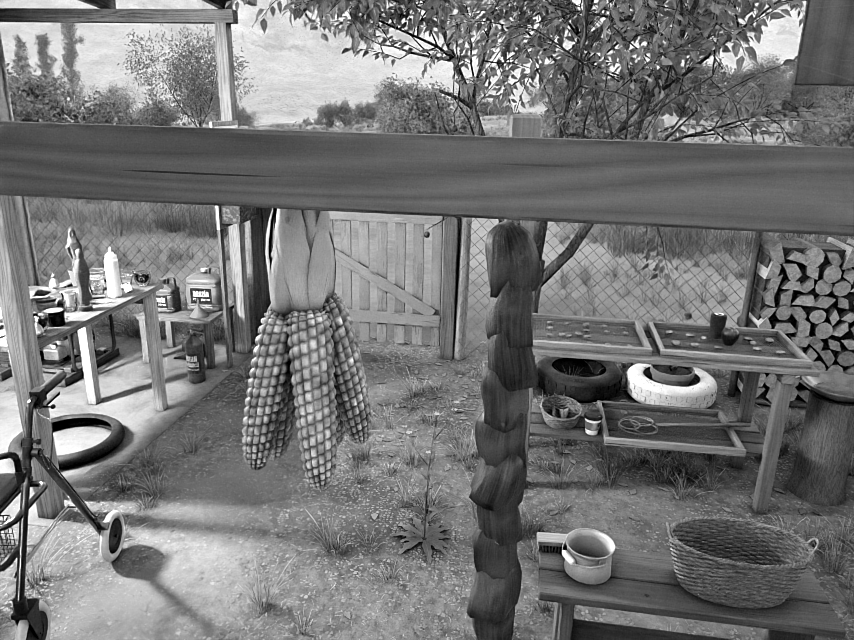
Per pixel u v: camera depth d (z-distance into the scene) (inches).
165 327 213.65
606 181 19.42
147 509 123.82
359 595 103.72
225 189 21.30
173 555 111.71
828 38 15.70
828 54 15.79
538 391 177.65
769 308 163.45
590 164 19.35
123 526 112.93
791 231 19.10
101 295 142.68
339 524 120.76
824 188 18.58
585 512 125.92
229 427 154.83
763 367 117.84
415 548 114.81
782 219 18.99
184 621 97.85
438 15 139.57
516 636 96.50
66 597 101.95
